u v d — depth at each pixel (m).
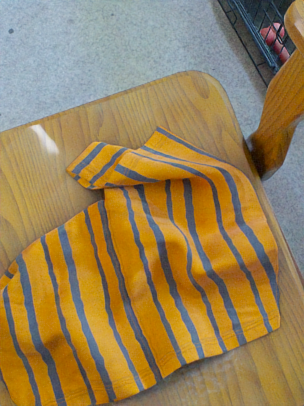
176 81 0.707
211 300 0.637
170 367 0.589
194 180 0.666
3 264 0.646
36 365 0.609
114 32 1.218
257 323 0.629
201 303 0.637
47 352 0.606
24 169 0.675
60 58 1.198
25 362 0.607
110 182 0.632
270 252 0.598
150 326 0.623
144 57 1.203
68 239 0.635
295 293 0.638
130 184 0.645
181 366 0.620
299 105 0.520
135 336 0.623
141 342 0.621
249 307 0.635
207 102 0.702
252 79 1.195
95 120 0.692
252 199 0.664
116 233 0.618
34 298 0.615
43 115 1.162
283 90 0.544
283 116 0.568
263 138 0.651
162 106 0.700
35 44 1.206
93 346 0.598
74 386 0.606
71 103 1.171
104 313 0.626
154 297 0.633
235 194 0.651
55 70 1.190
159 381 0.615
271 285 0.639
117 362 0.602
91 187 0.661
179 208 0.665
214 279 0.625
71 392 0.605
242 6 1.140
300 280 0.680
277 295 0.637
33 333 0.600
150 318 0.626
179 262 0.613
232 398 0.609
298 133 1.163
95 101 0.700
